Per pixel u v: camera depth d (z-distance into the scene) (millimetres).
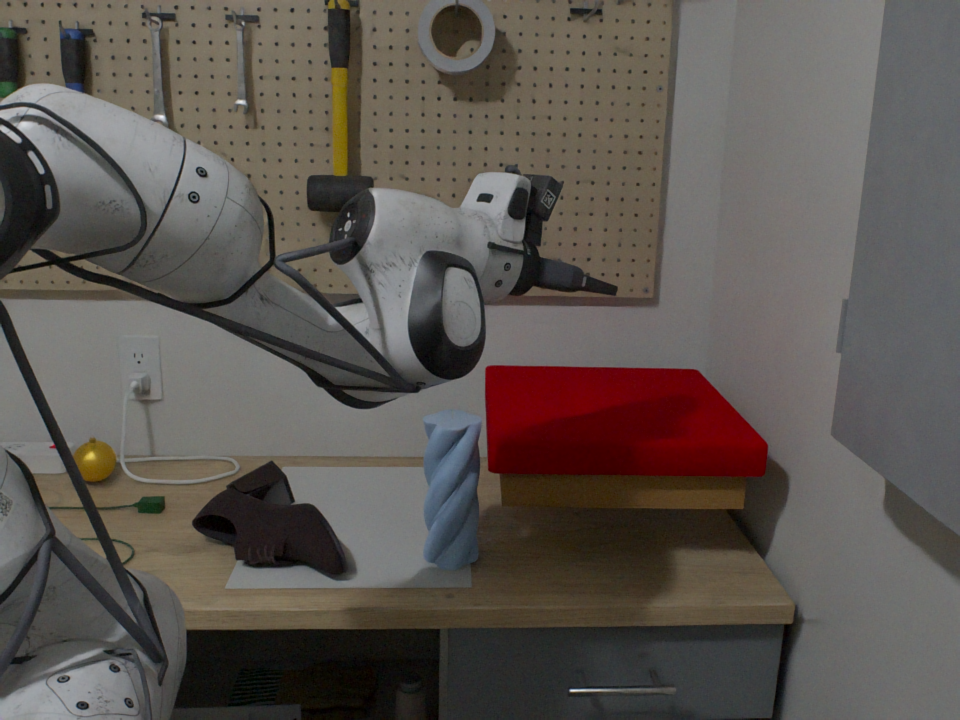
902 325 663
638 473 1054
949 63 601
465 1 1223
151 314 1406
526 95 1328
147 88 1293
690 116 1375
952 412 595
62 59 1239
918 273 641
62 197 515
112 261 563
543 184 842
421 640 1580
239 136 1319
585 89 1331
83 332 1407
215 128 1338
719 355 1407
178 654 587
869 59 911
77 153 518
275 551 1075
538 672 1068
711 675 1084
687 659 1076
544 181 843
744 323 1291
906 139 658
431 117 1328
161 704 531
